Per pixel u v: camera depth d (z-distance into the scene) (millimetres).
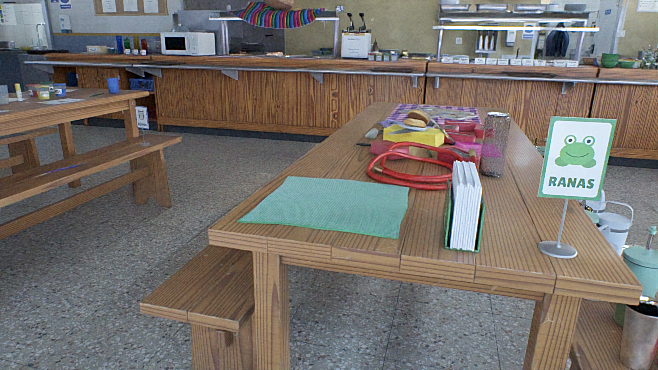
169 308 1102
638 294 679
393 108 2433
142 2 5687
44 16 6103
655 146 4005
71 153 3276
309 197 1034
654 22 5677
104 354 1589
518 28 4142
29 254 2310
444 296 1990
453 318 1831
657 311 907
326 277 2136
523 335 1728
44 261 2241
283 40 7056
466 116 2147
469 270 741
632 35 5784
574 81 3729
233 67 4503
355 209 965
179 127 5327
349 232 853
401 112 2263
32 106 2338
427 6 6346
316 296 1976
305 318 1818
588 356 949
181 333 1712
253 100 4925
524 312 1877
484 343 1680
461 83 4293
